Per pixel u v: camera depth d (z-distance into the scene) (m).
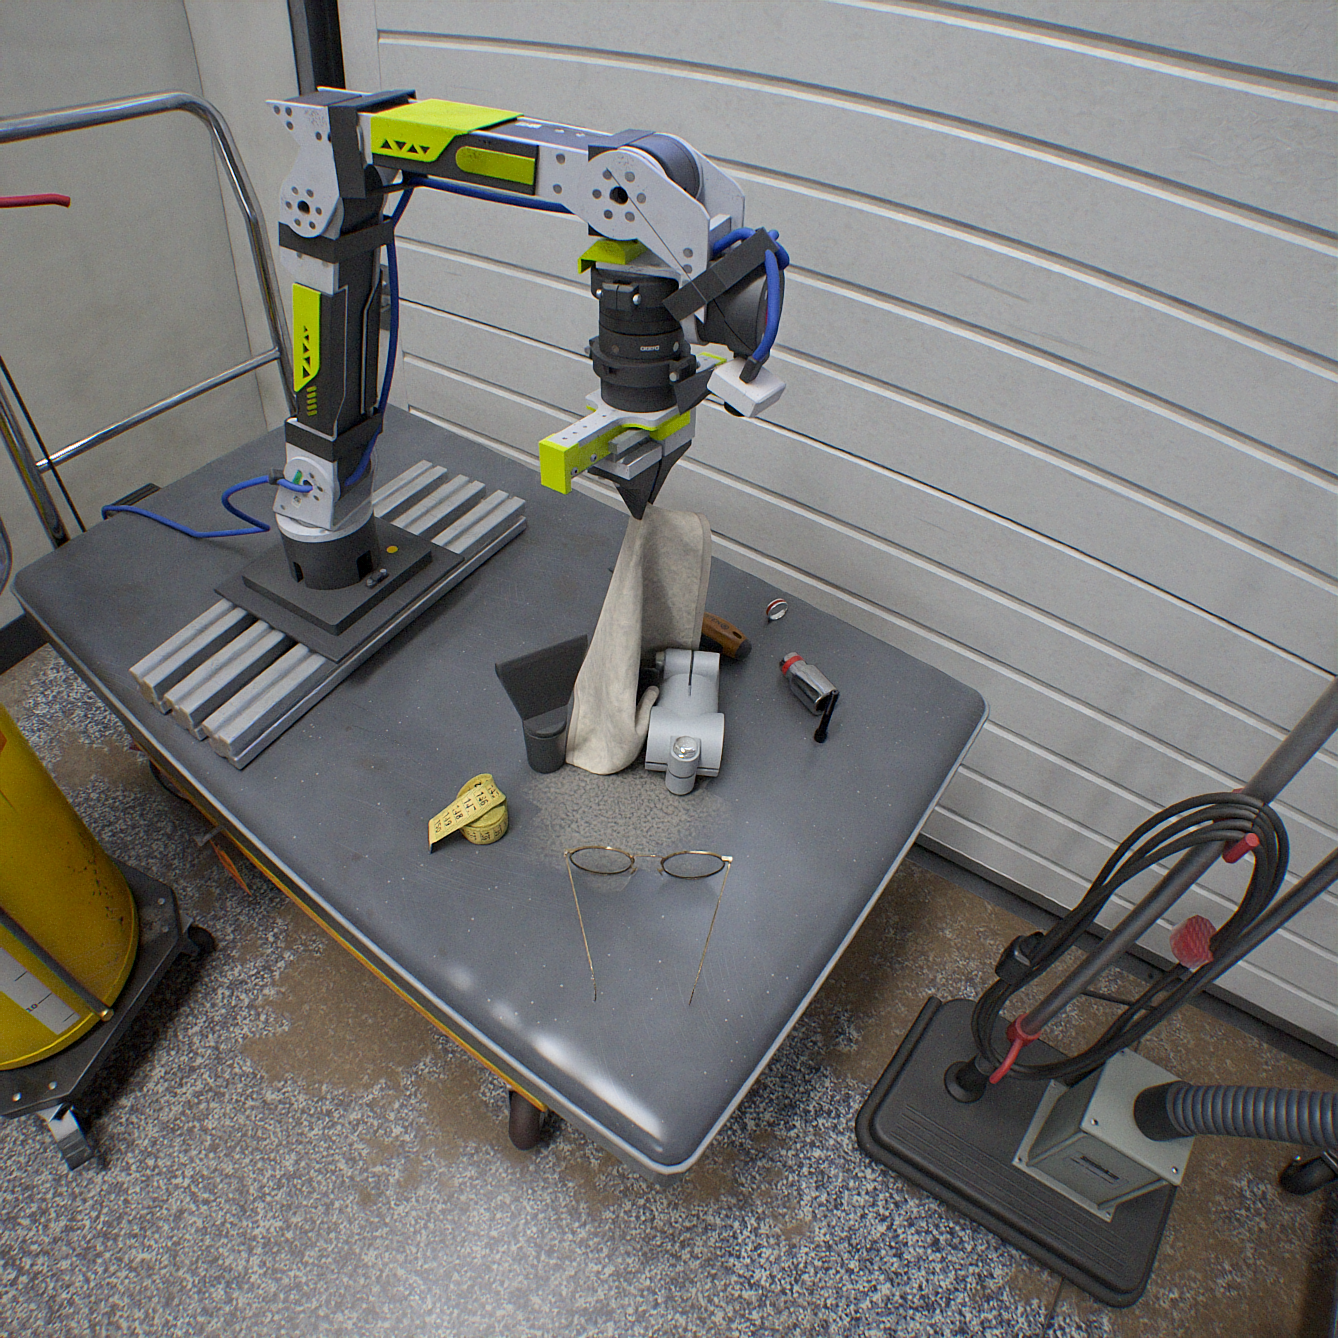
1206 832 0.553
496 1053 0.601
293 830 0.698
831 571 1.127
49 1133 0.918
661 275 0.501
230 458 1.082
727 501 1.154
